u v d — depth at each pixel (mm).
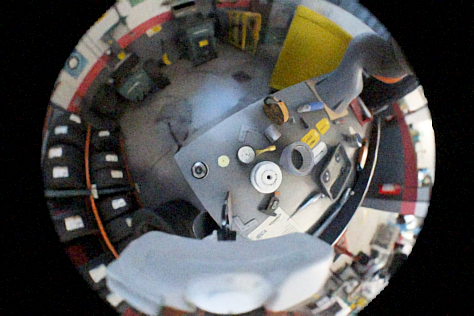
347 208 260
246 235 277
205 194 297
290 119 347
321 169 318
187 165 311
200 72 1452
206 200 294
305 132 340
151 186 1113
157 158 1181
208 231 746
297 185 307
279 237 92
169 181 1138
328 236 235
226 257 62
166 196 1103
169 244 65
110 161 670
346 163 320
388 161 584
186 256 55
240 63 1512
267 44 1757
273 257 60
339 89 257
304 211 292
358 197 242
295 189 305
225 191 301
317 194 284
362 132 366
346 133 353
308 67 794
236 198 298
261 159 319
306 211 292
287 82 1185
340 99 288
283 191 304
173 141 1224
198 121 1275
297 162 320
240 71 1462
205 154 318
